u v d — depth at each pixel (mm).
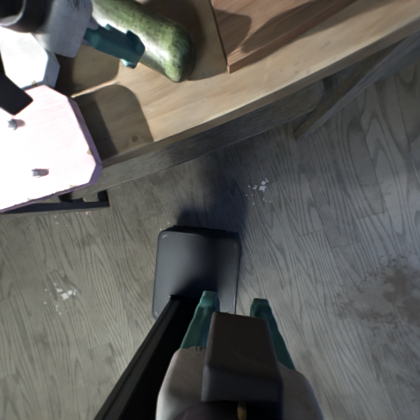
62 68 335
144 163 909
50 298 1303
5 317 1343
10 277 1321
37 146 313
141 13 265
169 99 318
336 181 1038
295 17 272
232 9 280
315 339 1118
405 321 1058
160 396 97
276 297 1126
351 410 1126
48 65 303
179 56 266
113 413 492
